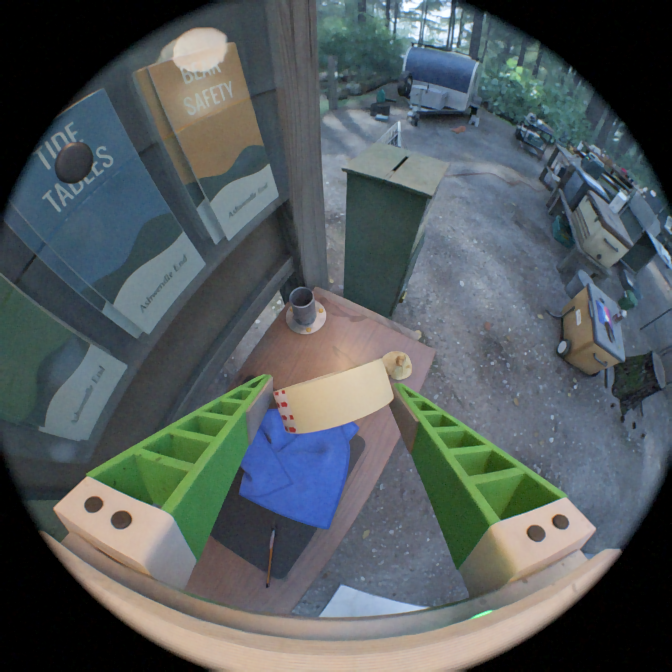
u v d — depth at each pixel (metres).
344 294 1.065
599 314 1.132
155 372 0.290
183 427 0.063
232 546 0.324
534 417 1.283
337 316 0.532
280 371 0.479
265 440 0.401
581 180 1.528
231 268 0.357
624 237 1.058
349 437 0.420
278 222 0.408
